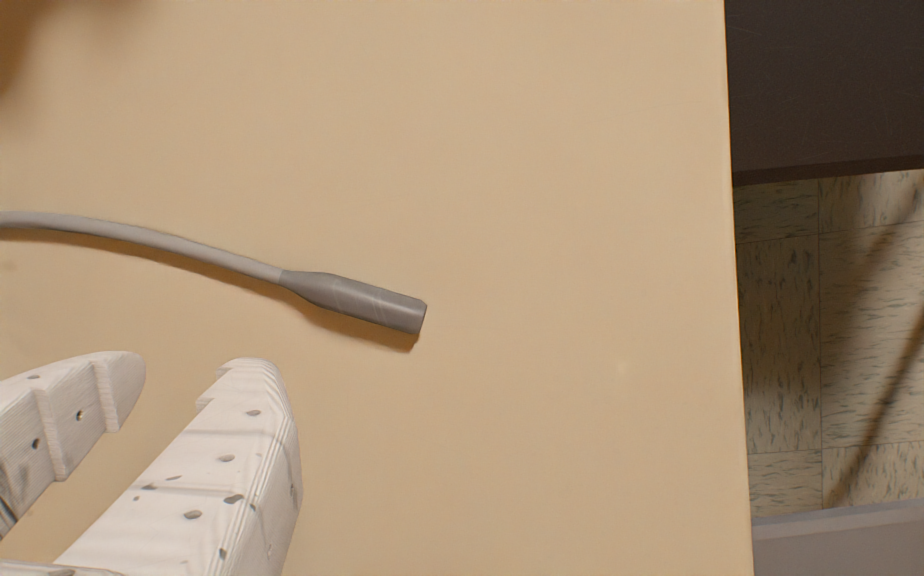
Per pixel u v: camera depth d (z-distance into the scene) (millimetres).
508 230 194
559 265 196
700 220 187
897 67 433
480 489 225
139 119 195
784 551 563
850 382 987
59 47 191
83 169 203
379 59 182
